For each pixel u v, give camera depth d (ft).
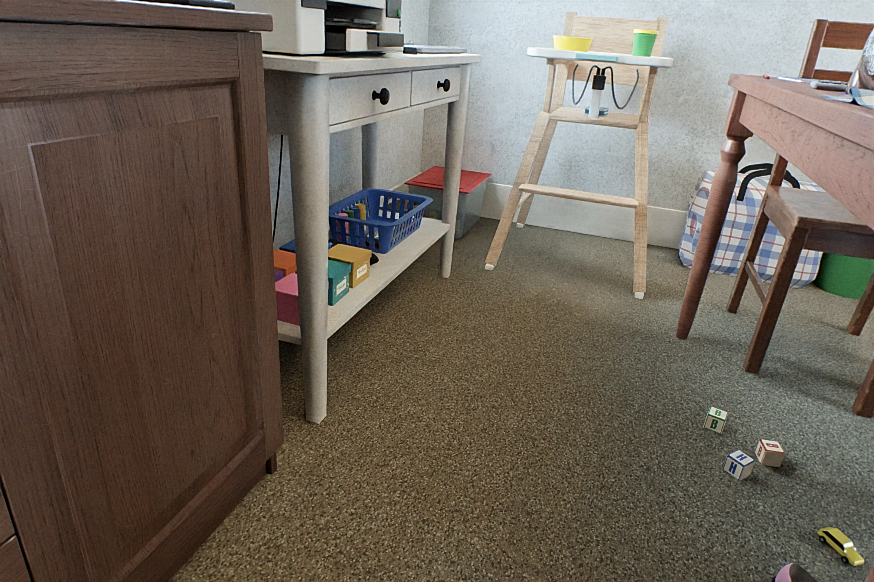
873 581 1.376
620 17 7.390
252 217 2.749
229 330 2.755
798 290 7.047
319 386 3.931
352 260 4.539
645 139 6.303
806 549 3.318
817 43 5.161
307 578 2.918
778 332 5.925
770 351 5.529
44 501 1.943
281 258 4.474
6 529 1.828
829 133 2.504
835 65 6.852
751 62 7.113
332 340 5.136
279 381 3.297
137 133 2.020
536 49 5.496
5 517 1.817
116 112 1.938
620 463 3.890
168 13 1.994
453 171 6.104
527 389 4.635
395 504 3.414
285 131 3.295
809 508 3.624
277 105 3.249
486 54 8.091
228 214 2.586
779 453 3.917
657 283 6.934
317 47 3.197
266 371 3.141
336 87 3.404
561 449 3.981
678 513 3.507
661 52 6.856
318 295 3.634
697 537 3.343
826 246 4.569
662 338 5.620
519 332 5.526
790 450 4.149
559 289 6.556
